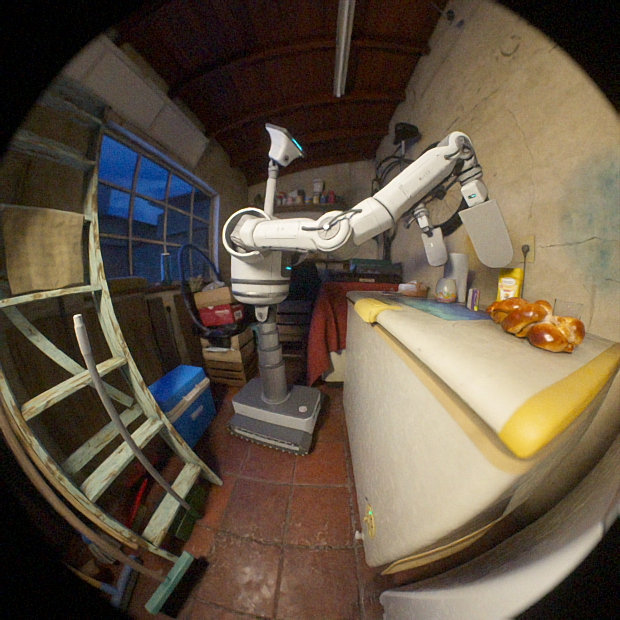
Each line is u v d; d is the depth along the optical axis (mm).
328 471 710
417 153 1111
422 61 481
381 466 351
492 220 244
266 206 756
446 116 620
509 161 378
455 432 147
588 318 193
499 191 497
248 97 853
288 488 606
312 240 385
